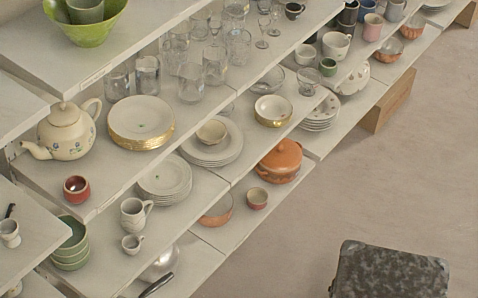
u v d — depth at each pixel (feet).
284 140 9.295
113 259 6.724
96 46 4.848
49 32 4.955
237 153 7.629
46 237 5.283
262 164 9.038
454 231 10.202
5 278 5.003
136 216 6.749
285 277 9.517
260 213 8.871
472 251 9.958
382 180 10.841
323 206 10.422
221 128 7.725
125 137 5.819
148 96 6.184
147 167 5.873
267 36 7.169
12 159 5.821
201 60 6.844
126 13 5.152
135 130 5.954
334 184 10.735
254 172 9.348
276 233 10.032
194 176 7.520
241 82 6.645
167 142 6.049
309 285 9.444
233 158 7.617
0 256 5.134
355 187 10.714
